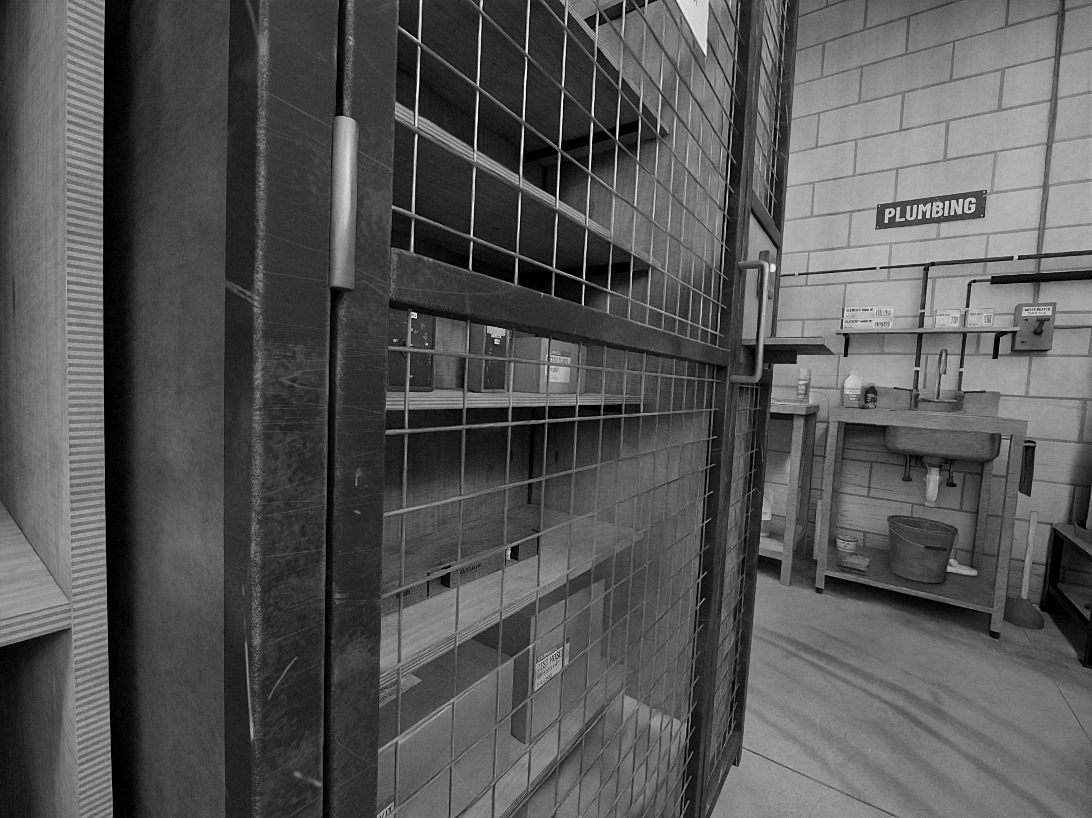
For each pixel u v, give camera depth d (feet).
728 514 2.948
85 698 1.027
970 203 7.687
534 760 3.323
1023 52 7.278
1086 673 5.482
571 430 4.816
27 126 1.200
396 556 3.471
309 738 0.775
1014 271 7.419
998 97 7.468
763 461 3.749
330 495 0.801
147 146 1.010
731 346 2.731
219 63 0.787
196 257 0.859
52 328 1.047
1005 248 7.470
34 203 1.154
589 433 4.694
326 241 0.737
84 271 0.977
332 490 0.797
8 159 1.402
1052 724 4.575
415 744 2.505
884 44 8.309
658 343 1.855
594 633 4.093
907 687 5.097
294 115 0.683
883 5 8.296
